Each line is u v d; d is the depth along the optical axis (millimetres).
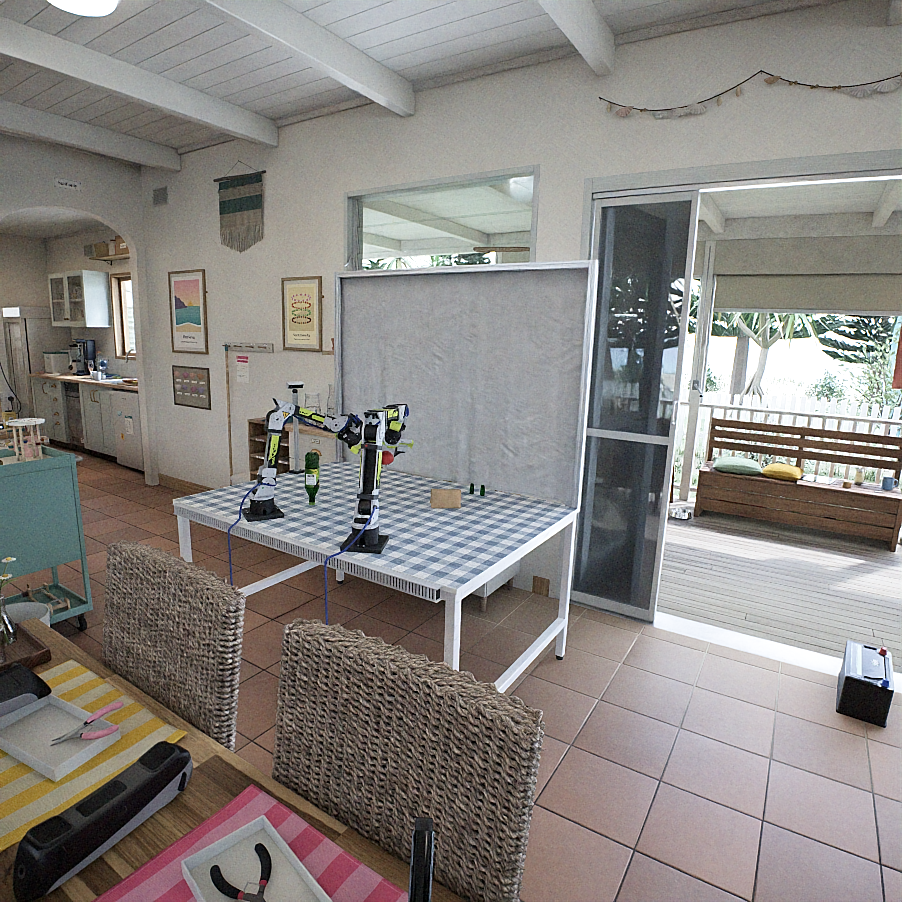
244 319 4363
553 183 2904
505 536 2110
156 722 1035
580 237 2875
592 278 2297
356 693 871
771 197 4070
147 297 5044
